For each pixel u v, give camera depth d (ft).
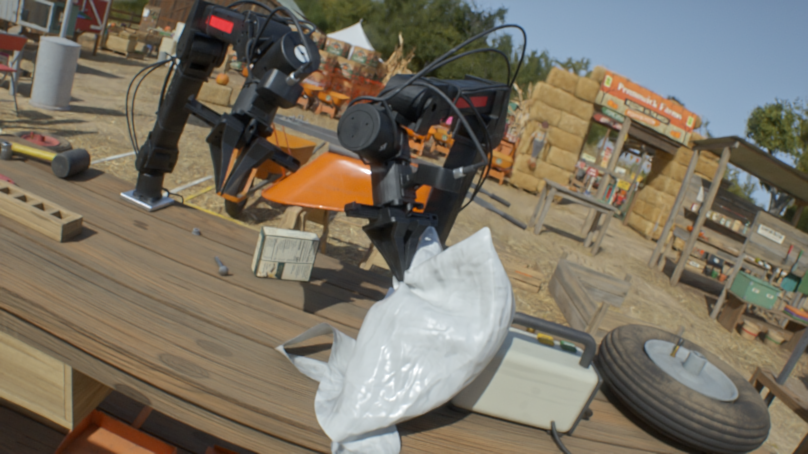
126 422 3.453
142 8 96.620
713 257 31.385
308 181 8.169
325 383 2.032
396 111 2.107
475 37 1.883
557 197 35.876
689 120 33.775
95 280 2.064
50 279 1.899
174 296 2.243
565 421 2.135
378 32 133.165
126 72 28.506
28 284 1.789
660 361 2.780
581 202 21.705
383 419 1.687
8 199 2.177
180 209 3.312
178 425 3.687
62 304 1.782
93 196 2.923
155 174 3.132
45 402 2.066
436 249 2.195
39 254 2.035
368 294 3.112
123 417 3.473
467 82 2.540
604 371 2.695
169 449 3.237
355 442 1.748
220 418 1.947
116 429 3.234
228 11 2.291
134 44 37.749
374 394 1.721
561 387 2.087
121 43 36.796
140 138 14.866
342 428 1.677
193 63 2.657
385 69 70.581
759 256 17.240
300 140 13.694
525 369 2.069
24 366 2.015
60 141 7.738
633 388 2.403
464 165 2.797
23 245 2.038
